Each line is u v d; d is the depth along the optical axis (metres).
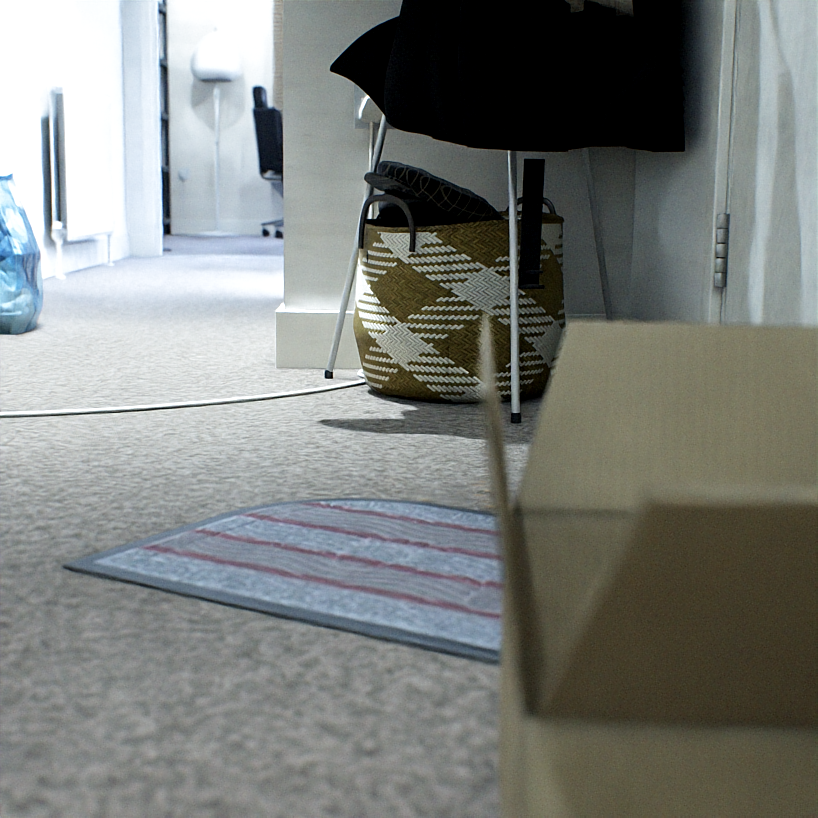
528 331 2.125
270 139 9.128
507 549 0.457
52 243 5.129
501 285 2.095
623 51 2.138
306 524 1.345
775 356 0.763
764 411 0.760
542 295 2.140
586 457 0.763
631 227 2.543
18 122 4.645
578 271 2.555
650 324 0.768
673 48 1.967
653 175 2.350
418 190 2.148
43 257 4.942
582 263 2.553
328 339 2.554
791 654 0.430
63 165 5.026
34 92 4.849
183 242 8.362
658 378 0.765
